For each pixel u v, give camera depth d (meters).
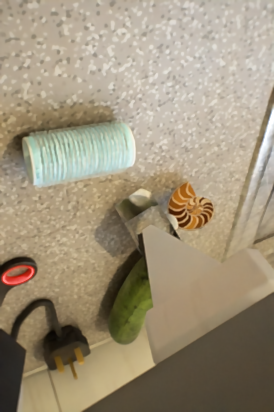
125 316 0.421
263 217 0.470
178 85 0.267
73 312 0.439
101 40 0.221
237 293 0.060
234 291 0.061
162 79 0.258
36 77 0.221
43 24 0.202
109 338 0.530
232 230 0.449
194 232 0.420
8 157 0.253
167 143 0.303
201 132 0.310
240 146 0.344
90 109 0.252
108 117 0.262
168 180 0.337
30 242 0.322
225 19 0.244
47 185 0.284
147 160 0.308
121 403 0.050
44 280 0.370
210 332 0.051
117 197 0.326
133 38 0.228
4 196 0.275
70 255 0.358
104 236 0.358
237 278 0.063
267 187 0.409
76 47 0.218
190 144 0.315
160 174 0.327
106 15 0.212
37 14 0.197
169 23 0.231
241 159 0.358
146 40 0.232
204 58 0.259
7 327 0.404
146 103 0.267
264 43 0.271
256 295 0.059
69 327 0.452
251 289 0.059
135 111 0.268
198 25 0.239
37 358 0.487
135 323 0.426
